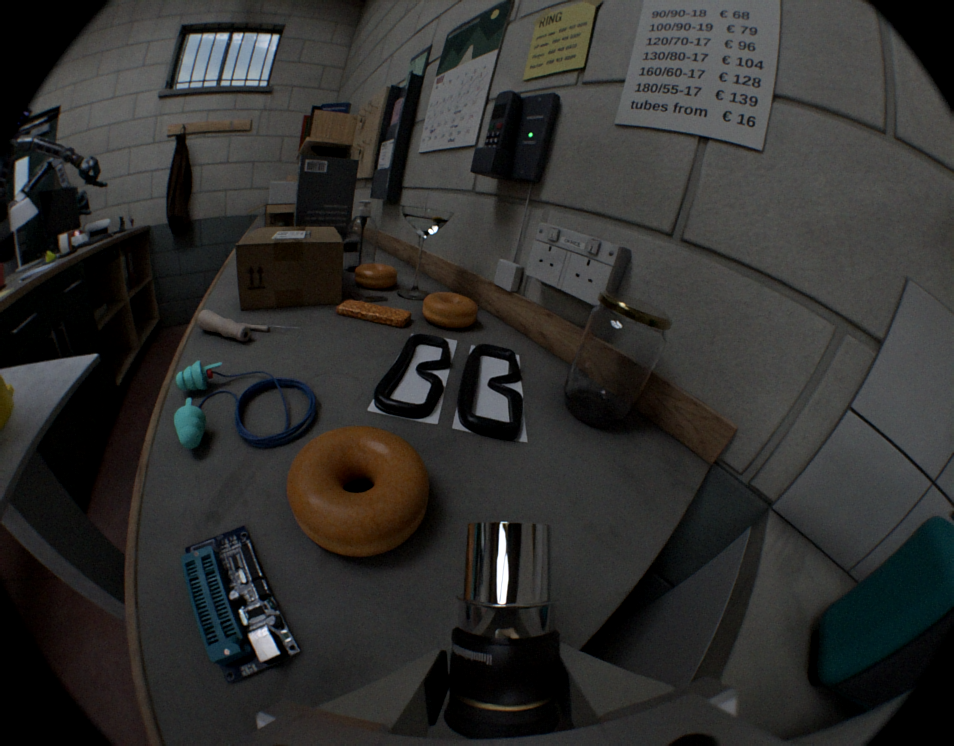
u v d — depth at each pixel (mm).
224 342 301
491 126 431
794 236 195
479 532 93
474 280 608
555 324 466
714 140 229
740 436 280
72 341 505
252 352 300
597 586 163
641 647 249
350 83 1354
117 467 677
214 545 114
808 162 154
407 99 686
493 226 561
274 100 1380
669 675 147
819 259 178
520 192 488
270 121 1469
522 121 415
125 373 1015
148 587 74
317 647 98
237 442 192
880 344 135
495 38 418
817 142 135
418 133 731
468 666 64
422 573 154
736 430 272
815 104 116
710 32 159
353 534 134
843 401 176
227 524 135
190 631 71
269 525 148
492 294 572
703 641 154
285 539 145
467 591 84
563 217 432
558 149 405
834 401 185
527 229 495
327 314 433
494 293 567
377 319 438
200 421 172
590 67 310
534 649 66
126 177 890
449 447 255
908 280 94
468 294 632
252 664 74
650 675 170
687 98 229
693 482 269
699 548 324
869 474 142
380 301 525
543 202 457
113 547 205
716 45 164
